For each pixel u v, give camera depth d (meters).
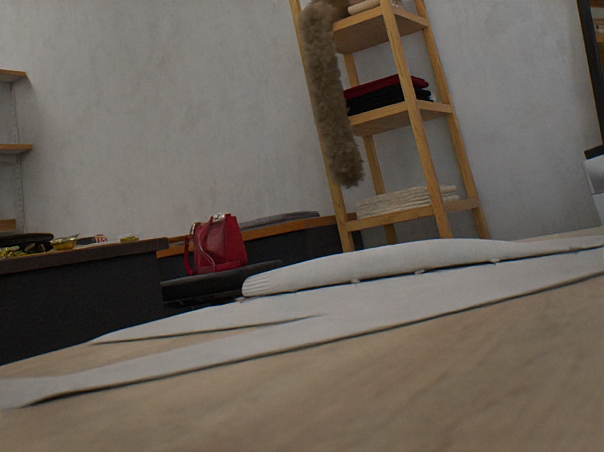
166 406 0.373
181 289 2.199
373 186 3.165
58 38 4.479
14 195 4.473
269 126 3.514
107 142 4.103
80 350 0.792
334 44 2.792
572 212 2.706
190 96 3.819
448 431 0.237
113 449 0.301
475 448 0.215
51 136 4.371
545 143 2.798
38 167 4.392
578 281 0.569
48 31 4.542
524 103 2.866
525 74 2.881
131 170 3.968
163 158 3.854
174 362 0.503
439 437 0.233
